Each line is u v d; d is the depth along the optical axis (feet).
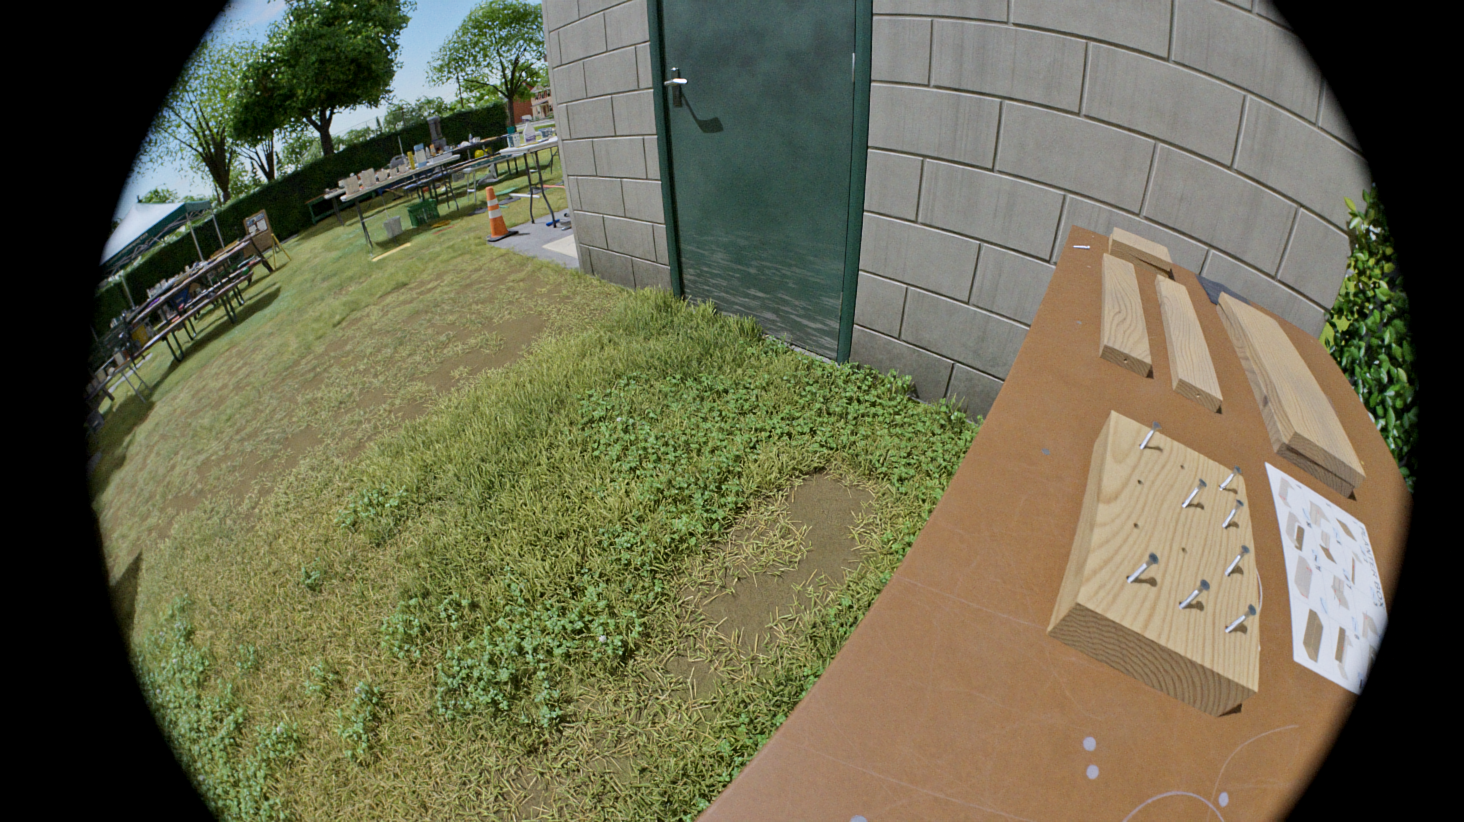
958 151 3.442
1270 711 0.427
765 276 5.789
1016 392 1.282
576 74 5.753
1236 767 0.382
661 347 6.007
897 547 3.524
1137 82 2.105
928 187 3.820
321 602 3.042
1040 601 0.762
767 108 4.416
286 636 2.624
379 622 2.974
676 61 4.702
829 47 3.594
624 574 3.554
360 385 5.868
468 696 2.644
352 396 5.695
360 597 3.151
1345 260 1.412
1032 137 2.952
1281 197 1.688
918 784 0.539
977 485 1.008
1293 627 0.538
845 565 3.581
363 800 1.808
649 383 5.424
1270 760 0.351
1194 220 2.349
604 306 7.352
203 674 1.979
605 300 7.483
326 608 2.855
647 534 3.867
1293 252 1.787
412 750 2.194
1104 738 0.528
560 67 5.877
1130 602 0.605
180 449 4.730
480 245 10.978
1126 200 2.692
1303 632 0.515
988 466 1.052
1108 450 0.897
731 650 3.055
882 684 0.677
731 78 4.436
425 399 5.530
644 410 5.029
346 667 2.615
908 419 4.726
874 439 4.716
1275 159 1.583
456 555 3.510
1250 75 1.392
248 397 5.943
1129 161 2.508
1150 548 0.681
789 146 4.540
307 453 4.681
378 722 2.300
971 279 4.036
